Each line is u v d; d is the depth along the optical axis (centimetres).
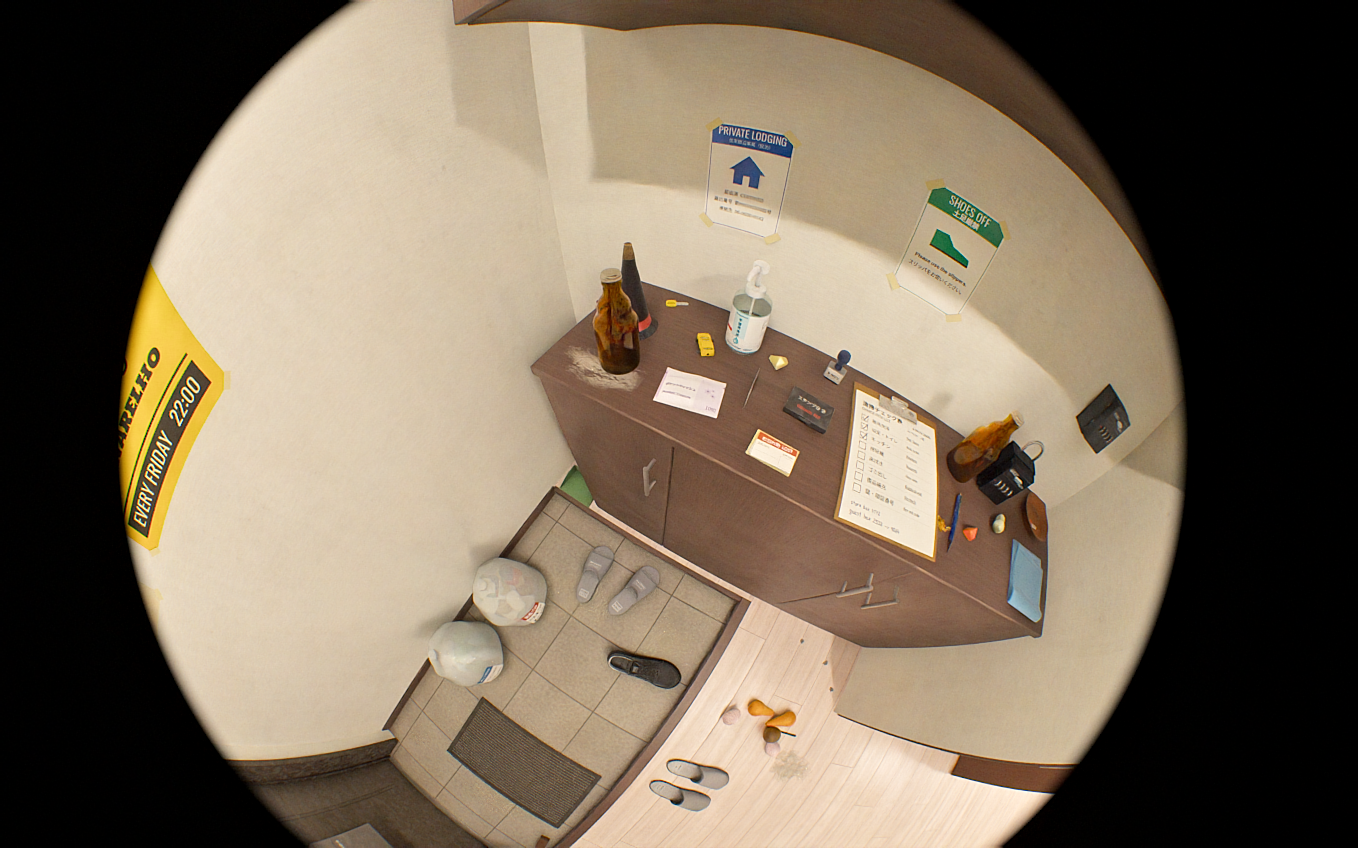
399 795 48.2
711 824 63.4
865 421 52.1
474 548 105.8
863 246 40.4
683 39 23.2
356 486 52.9
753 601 116.3
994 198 18.6
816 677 97.2
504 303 72.4
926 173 24.1
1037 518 38.1
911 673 64.7
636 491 84.4
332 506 47.5
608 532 136.2
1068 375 23.7
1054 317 21.4
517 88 35.6
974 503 42.7
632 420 53.2
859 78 18.0
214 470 18.1
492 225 56.2
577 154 51.7
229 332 16.4
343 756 40.0
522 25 22.3
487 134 39.6
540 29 24.2
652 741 87.0
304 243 23.3
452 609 105.0
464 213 48.4
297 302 27.2
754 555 74.3
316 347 34.4
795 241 47.4
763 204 44.8
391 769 60.2
